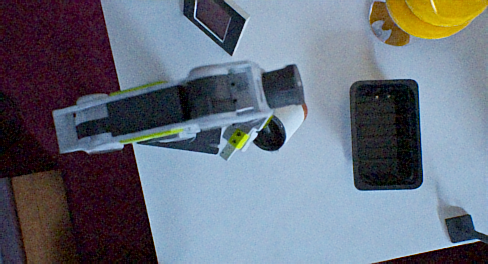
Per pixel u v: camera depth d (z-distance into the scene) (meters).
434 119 1.048
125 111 0.573
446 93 1.050
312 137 1.044
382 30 1.046
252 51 1.051
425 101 1.049
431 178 1.043
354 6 1.056
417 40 1.046
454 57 1.053
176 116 0.548
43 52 1.854
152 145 1.031
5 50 1.853
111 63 1.854
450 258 1.835
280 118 0.785
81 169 1.838
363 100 1.047
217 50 1.050
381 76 1.050
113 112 0.579
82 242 1.828
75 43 1.856
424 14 0.804
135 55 1.049
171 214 1.036
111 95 0.578
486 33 1.055
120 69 1.047
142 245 1.829
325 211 1.039
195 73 0.532
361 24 1.054
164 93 0.553
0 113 1.765
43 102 1.847
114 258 1.826
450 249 1.836
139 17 1.052
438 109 1.048
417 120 0.982
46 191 1.633
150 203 1.037
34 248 1.460
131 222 1.832
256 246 1.035
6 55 1.852
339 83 1.049
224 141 1.043
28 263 1.406
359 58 1.052
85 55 1.854
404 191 1.041
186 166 1.040
